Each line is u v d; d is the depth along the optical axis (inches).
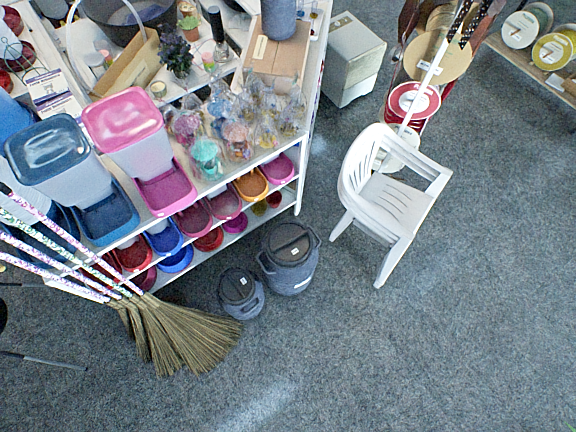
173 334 73.36
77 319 84.27
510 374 80.02
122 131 46.51
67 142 45.62
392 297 87.41
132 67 71.73
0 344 81.64
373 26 132.26
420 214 74.41
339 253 92.35
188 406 76.49
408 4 65.48
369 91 114.88
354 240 94.02
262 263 73.66
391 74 121.34
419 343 82.72
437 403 77.28
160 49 74.03
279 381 78.83
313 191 100.53
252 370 79.76
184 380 78.71
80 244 48.85
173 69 75.85
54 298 86.40
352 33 100.22
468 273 90.36
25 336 82.46
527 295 88.03
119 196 56.93
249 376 79.21
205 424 75.04
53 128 46.60
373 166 99.15
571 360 81.49
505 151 107.46
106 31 78.60
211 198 72.17
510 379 79.57
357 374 79.64
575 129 108.54
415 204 75.74
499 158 106.30
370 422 75.54
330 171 103.59
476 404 77.29
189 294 87.18
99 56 74.03
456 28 44.54
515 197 100.39
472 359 81.32
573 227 96.44
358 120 112.21
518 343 82.99
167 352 76.59
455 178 102.99
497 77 121.22
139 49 76.60
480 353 81.91
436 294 87.87
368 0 139.05
